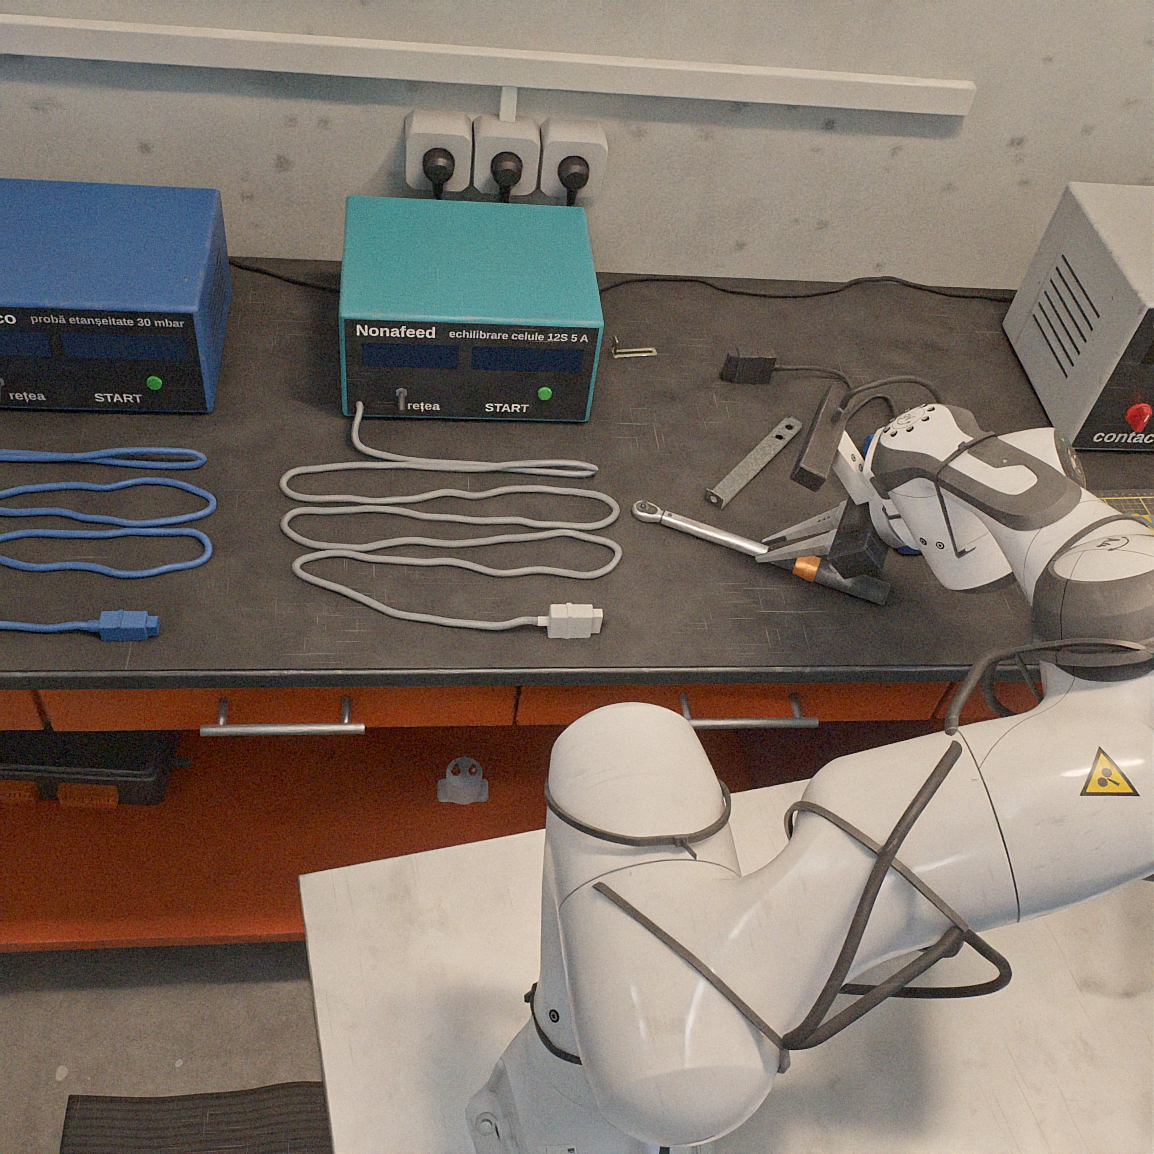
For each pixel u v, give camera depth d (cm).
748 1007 61.8
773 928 63.2
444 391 144.5
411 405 145.7
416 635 126.7
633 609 132.4
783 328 169.3
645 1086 60.7
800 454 120.7
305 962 191.7
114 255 137.0
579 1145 83.2
